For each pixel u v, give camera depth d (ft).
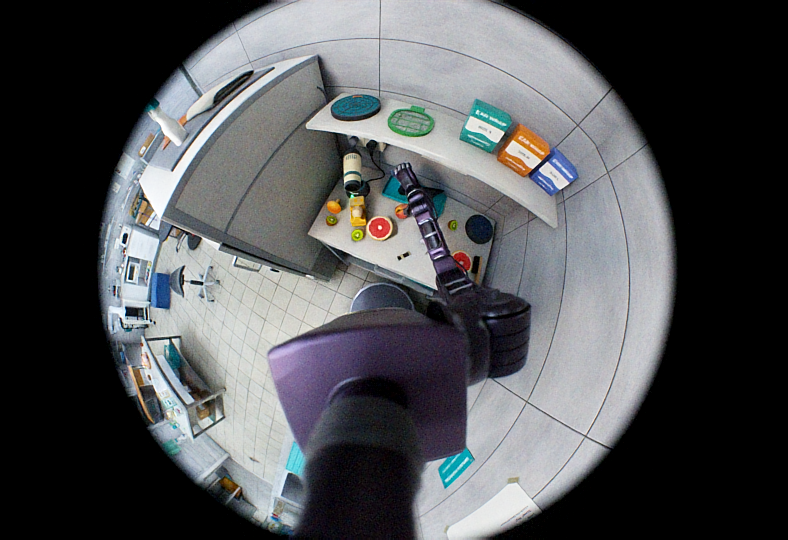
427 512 0.558
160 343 4.139
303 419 0.356
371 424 0.215
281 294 5.179
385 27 0.534
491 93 0.906
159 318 4.446
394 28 0.537
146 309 4.345
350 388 0.357
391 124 1.257
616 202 0.494
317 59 0.906
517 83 0.663
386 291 4.506
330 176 2.712
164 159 0.560
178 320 4.632
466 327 0.509
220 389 4.281
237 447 3.579
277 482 1.458
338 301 5.214
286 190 1.868
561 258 1.127
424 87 1.141
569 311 0.875
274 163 1.452
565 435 0.347
